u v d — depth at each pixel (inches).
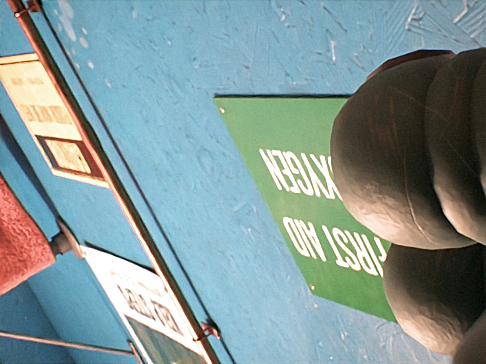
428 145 2.89
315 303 41.97
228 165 41.83
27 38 51.84
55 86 52.34
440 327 3.56
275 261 43.22
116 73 47.38
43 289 101.01
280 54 32.87
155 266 55.00
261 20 32.71
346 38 29.02
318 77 31.59
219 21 35.31
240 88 36.82
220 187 43.98
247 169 40.36
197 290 55.47
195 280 54.76
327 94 31.69
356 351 41.04
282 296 44.81
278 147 36.43
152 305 65.36
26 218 73.84
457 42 24.88
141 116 47.69
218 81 38.12
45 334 109.03
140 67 44.29
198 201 47.39
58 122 60.55
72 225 73.53
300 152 35.14
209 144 42.34
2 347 107.39
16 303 107.64
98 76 49.87
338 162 3.10
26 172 77.12
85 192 64.81
